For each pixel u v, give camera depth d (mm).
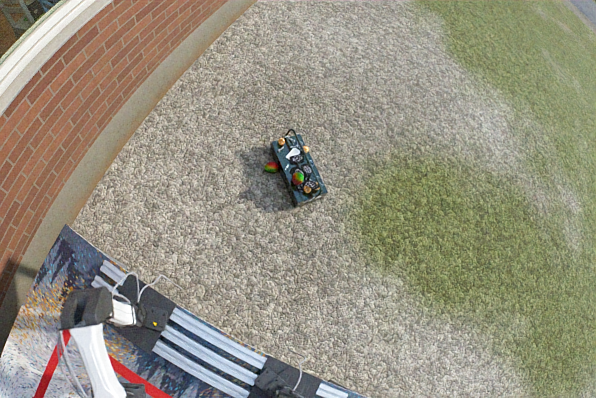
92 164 1662
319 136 2248
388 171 2258
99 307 539
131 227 1761
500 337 1960
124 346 909
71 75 1164
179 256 1766
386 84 2584
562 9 5372
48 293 896
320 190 1884
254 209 1962
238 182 2005
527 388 1839
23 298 1333
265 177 2054
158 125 2036
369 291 1915
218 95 2214
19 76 885
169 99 2126
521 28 3867
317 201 2064
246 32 2508
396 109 2498
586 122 3380
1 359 735
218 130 2111
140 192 1849
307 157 1936
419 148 2399
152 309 930
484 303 2034
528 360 1929
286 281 1842
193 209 1884
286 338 1721
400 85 2618
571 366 1972
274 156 2072
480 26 3456
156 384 887
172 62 1998
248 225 1919
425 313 1929
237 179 2011
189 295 1699
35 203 1262
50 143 1226
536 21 4251
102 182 1814
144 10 1414
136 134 1980
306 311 1800
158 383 890
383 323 1856
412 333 1864
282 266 1870
